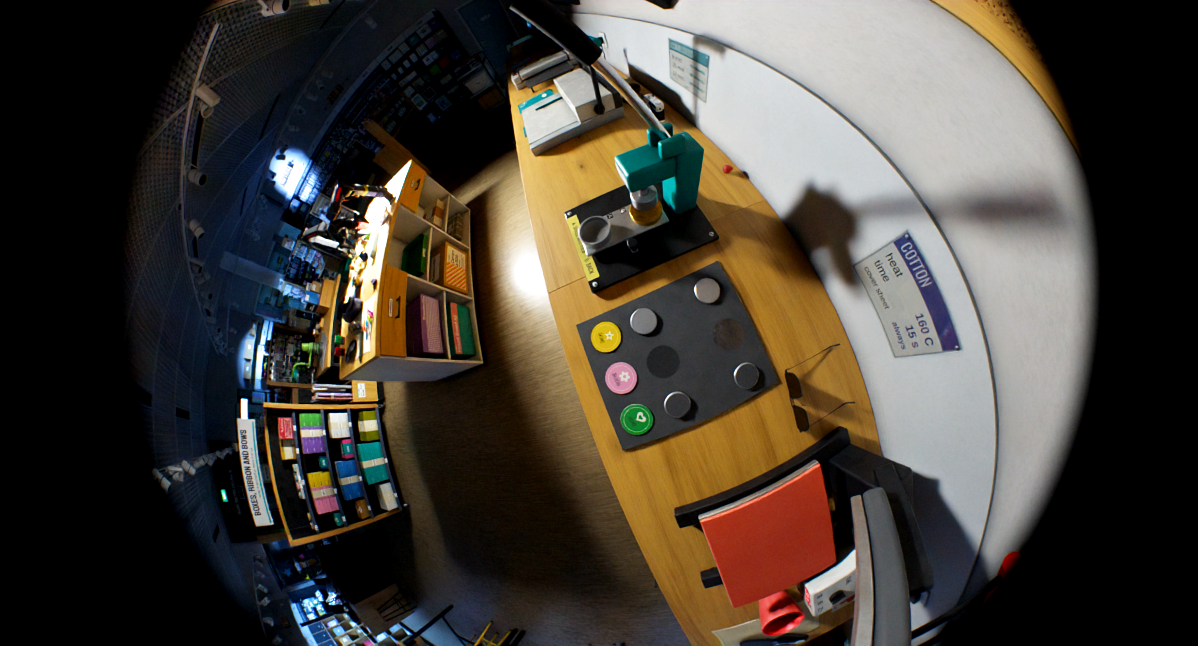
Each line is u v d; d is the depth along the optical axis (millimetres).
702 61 384
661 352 438
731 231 479
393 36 1782
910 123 87
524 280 1664
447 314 1387
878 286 230
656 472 364
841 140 203
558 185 655
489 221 1993
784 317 393
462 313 1495
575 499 1086
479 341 1499
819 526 163
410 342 1077
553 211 625
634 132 658
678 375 416
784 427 325
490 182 2215
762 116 340
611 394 436
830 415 298
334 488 680
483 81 2331
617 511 1007
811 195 327
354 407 1335
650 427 395
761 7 163
